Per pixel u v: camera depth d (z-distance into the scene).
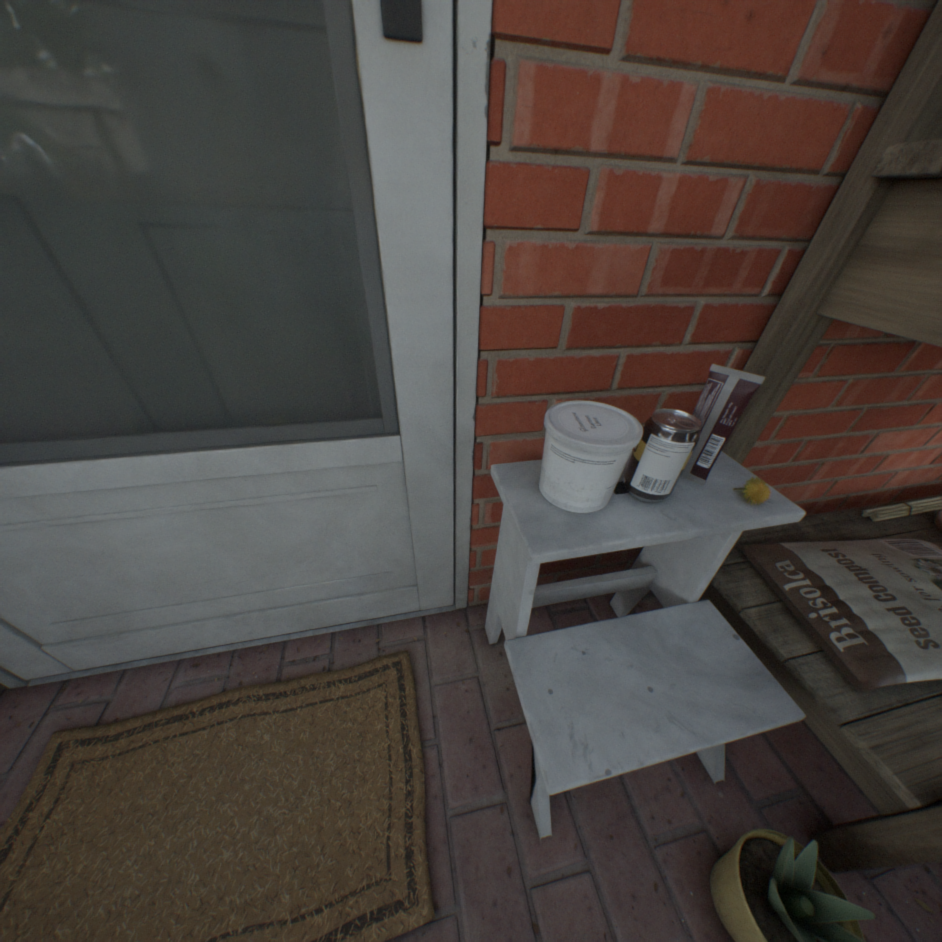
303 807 0.592
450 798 0.612
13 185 0.314
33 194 0.320
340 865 0.542
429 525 0.691
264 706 0.703
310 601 0.770
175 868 0.534
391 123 0.338
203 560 0.633
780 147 0.418
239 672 0.761
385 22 0.297
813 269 0.491
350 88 0.325
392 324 0.450
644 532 0.435
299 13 0.290
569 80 0.344
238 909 0.504
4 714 0.685
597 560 0.902
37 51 0.275
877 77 0.396
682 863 0.561
